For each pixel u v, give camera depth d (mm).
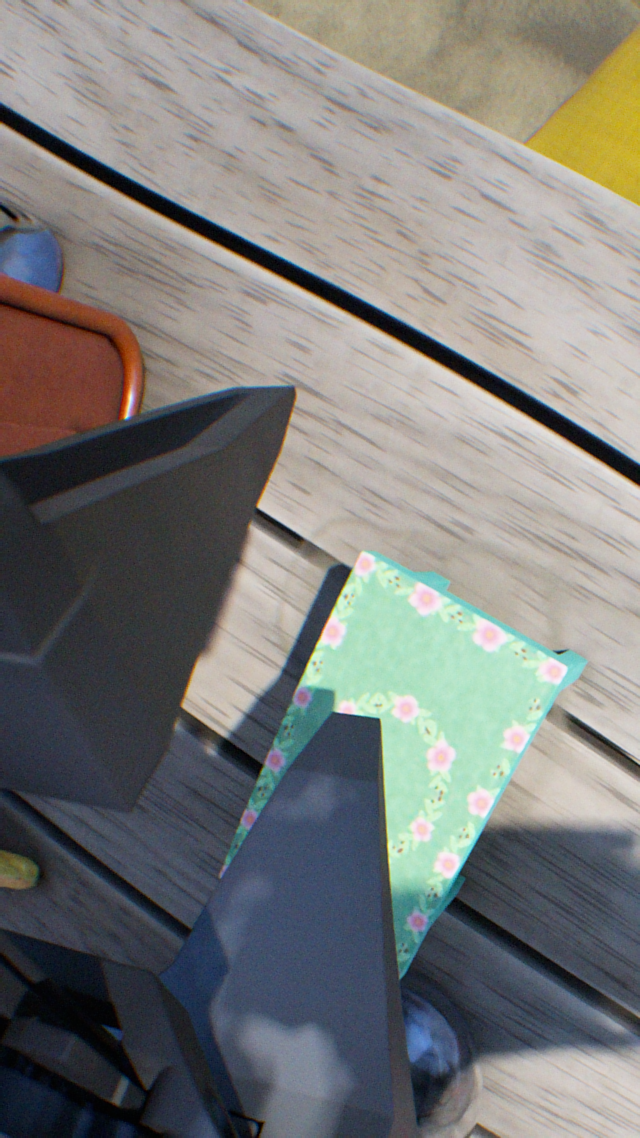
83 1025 93
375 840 152
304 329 257
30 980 83
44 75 232
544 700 226
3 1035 82
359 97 229
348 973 142
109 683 54
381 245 246
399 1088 140
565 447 264
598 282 246
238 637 293
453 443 266
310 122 233
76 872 329
